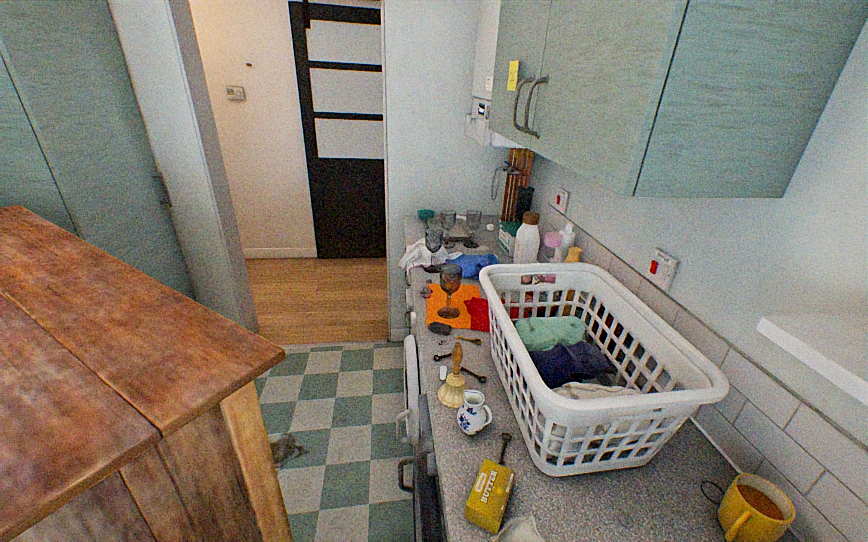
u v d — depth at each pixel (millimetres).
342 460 1707
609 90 650
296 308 2777
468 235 1830
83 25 1359
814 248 626
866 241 558
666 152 595
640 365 833
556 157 856
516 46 1093
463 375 967
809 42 552
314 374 2182
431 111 1886
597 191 1261
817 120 613
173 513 453
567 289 1049
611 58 642
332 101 2949
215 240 2006
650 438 785
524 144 1049
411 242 1728
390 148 1936
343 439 1805
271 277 3171
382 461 1713
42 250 699
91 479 331
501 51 1231
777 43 545
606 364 848
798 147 630
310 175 3163
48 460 337
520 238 1440
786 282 671
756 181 647
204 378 435
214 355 471
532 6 971
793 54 556
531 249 1418
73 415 381
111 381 424
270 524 600
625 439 680
